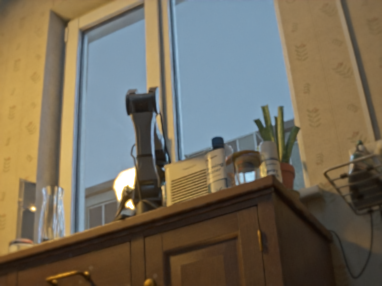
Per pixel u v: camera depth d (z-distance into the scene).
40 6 3.140
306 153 2.052
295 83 2.189
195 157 2.004
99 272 1.677
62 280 1.727
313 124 2.085
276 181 1.537
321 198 1.958
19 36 3.118
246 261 1.484
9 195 2.655
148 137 1.856
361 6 2.189
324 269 1.738
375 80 2.038
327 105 2.089
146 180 1.831
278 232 1.485
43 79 2.874
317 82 2.146
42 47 2.980
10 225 2.576
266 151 1.780
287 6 2.353
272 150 1.781
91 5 3.095
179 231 1.611
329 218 1.917
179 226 1.617
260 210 1.523
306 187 1.957
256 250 1.483
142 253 1.635
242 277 1.473
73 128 2.785
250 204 1.544
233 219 1.550
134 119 1.871
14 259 1.830
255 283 1.448
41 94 2.831
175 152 2.479
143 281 1.597
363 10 2.177
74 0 3.057
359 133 1.988
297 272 1.523
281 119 2.180
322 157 2.017
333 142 2.020
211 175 1.768
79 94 2.901
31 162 2.672
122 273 1.640
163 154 2.089
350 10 2.205
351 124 2.015
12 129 2.830
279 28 2.488
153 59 2.720
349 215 1.888
